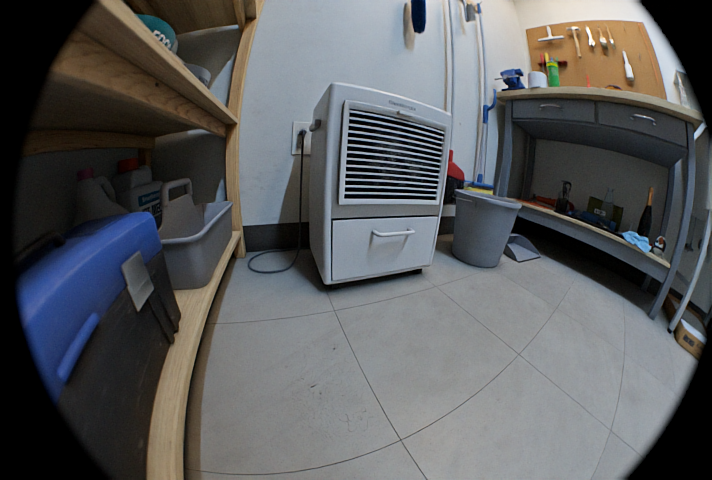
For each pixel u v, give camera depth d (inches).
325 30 19.08
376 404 8.98
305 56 19.92
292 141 23.70
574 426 3.70
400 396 9.51
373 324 15.78
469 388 9.54
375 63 23.79
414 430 7.25
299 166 25.40
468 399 8.77
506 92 31.13
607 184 24.08
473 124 34.77
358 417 8.10
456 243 29.35
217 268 14.04
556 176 38.66
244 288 18.11
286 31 17.20
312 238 22.93
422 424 7.58
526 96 27.73
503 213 22.88
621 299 13.76
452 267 26.48
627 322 9.13
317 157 17.64
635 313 9.51
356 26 20.22
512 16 28.06
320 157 16.27
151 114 7.85
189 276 10.38
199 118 10.68
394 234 17.97
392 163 16.70
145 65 2.77
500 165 42.36
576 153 31.23
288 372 10.43
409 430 7.28
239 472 3.44
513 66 34.42
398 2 19.91
